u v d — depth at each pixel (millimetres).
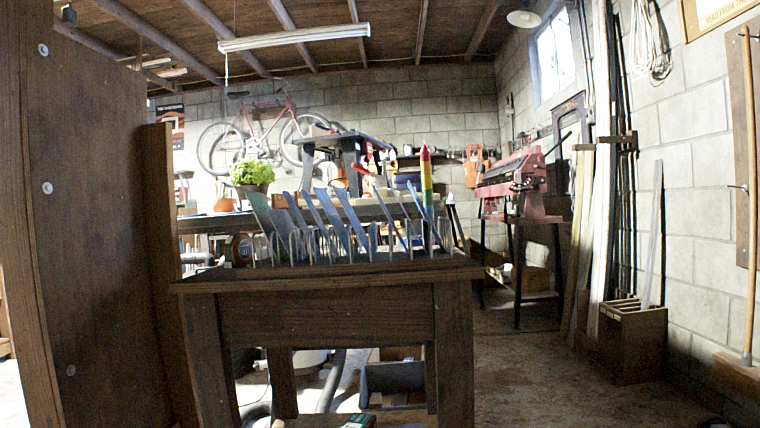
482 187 3535
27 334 686
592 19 2055
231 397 674
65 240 752
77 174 796
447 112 4419
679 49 1388
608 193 1894
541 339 2385
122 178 963
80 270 791
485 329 2697
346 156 1973
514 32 3507
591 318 2039
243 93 4157
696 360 1406
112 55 3277
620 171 1974
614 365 1681
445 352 644
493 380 1891
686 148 1427
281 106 4318
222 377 660
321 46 3996
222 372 659
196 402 1098
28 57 657
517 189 2496
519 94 3577
